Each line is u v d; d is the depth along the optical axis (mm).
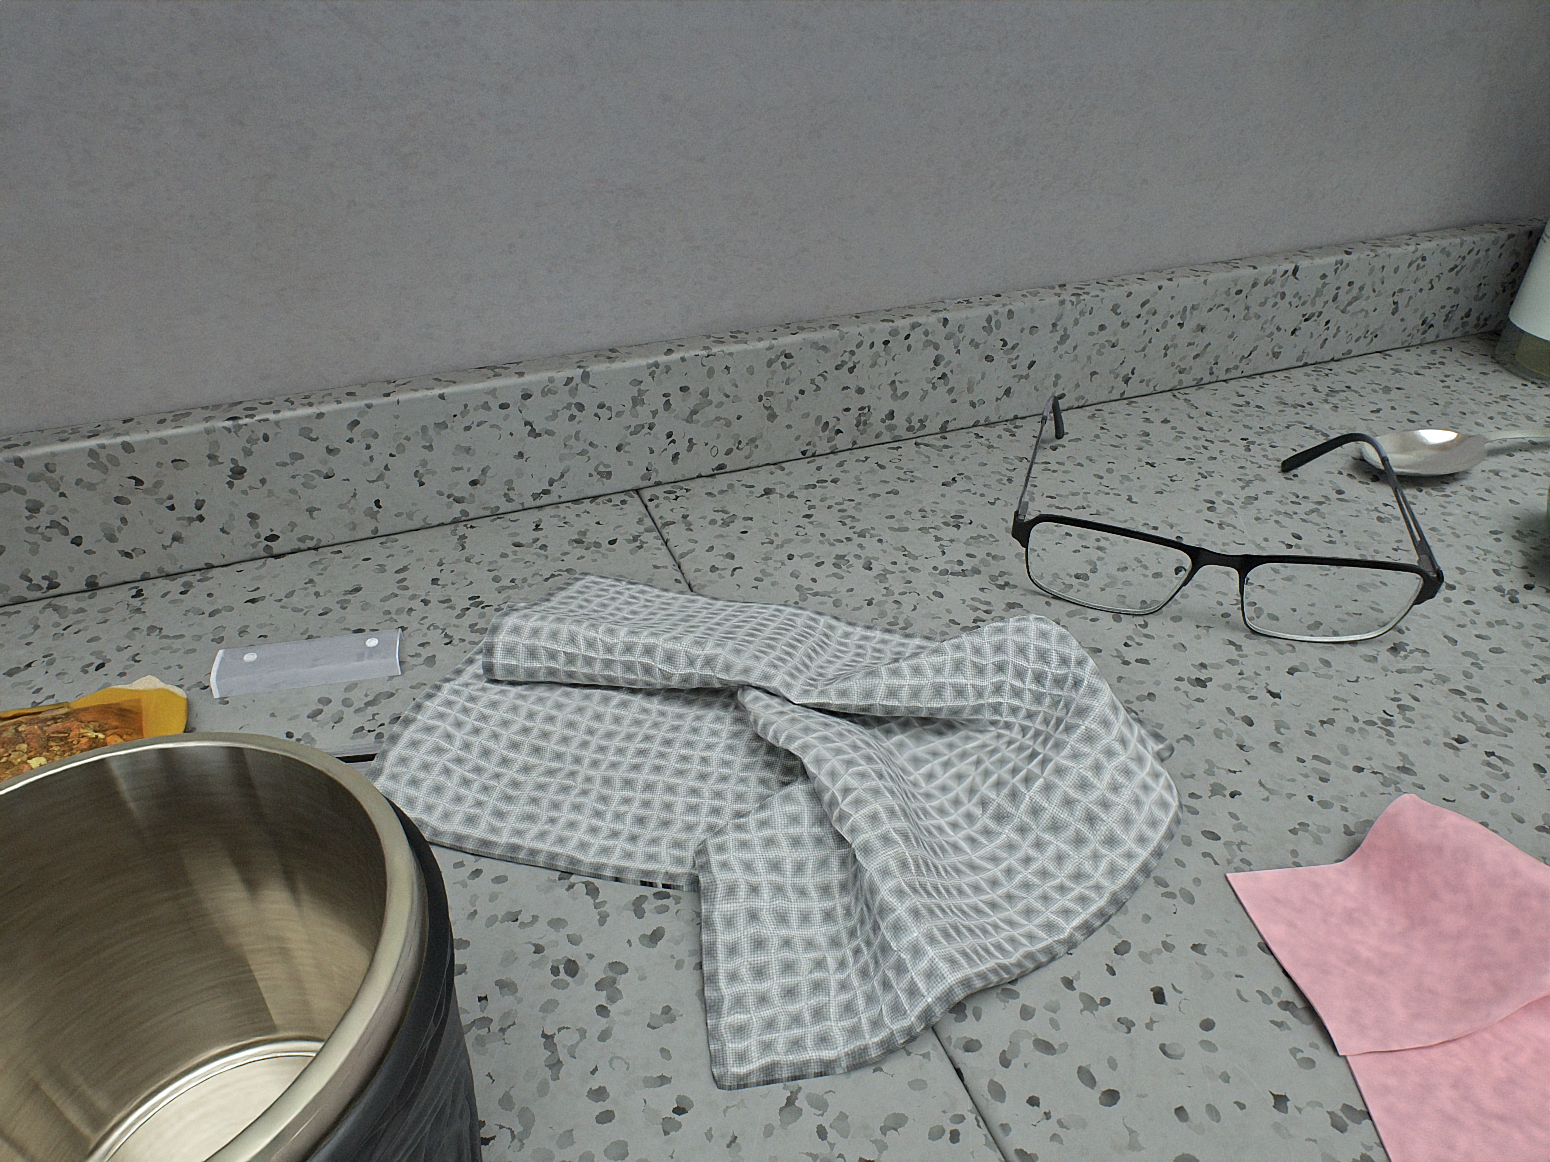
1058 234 486
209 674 357
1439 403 531
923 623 382
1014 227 476
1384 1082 241
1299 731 337
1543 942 246
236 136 349
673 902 282
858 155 431
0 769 302
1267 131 497
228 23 332
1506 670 362
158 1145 208
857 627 375
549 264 409
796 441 472
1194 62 463
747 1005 254
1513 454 488
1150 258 513
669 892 285
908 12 406
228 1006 218
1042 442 495
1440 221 570
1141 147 477
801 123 415
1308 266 526
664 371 430
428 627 379
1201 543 425
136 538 390
